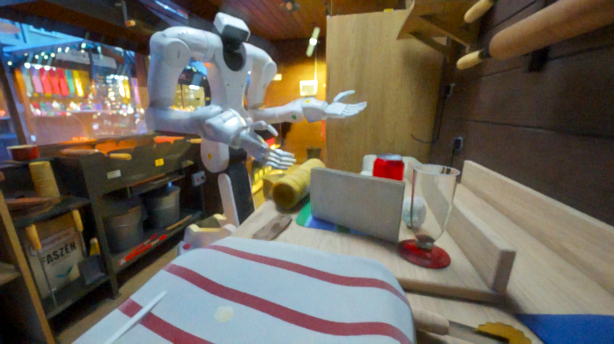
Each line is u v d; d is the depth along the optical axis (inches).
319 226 17.29
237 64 38.18
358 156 48.25
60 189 49.04
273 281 9.62
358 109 35.82
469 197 25.13
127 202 67.81
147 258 68.58
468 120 30.68
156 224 73.39
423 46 40.73
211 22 105.77
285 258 10.70
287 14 119.59
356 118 46.47
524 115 20.14
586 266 13.33
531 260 14.68
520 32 14.86
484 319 10.56
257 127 24.52
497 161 23.56
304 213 19.44
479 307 11.20
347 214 16.72
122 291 56.15
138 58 76.74
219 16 33.83
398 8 99.12
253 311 8.59
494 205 22.32
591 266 13.06
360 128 46.76
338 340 7.34
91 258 46.51
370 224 15.80
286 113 42.46
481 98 27.39
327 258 10.66
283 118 44.14
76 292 47.36
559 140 16.51
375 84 44.10
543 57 18.43
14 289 37.93
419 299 11.66
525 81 20.27
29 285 36.98
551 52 17.68
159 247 74.03
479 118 27.56
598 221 13.28
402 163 18.49
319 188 17.68
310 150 165.54
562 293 12.05
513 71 21.94
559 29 12.33
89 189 47.31
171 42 29.08
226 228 41.94
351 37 43.12
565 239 14.73
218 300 8.97
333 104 39.93
